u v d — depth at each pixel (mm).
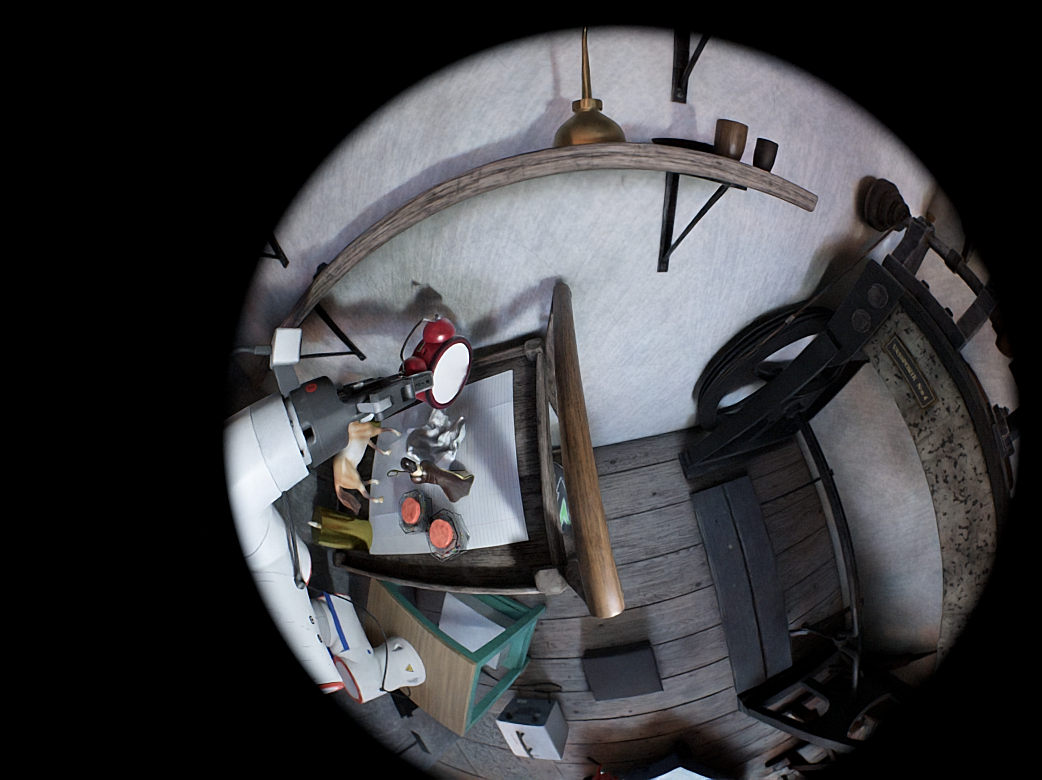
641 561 868
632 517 957
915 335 162
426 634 263
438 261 239
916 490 369
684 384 773
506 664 512
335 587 258
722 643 666
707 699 514
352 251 66
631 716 487
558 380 229
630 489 1015
